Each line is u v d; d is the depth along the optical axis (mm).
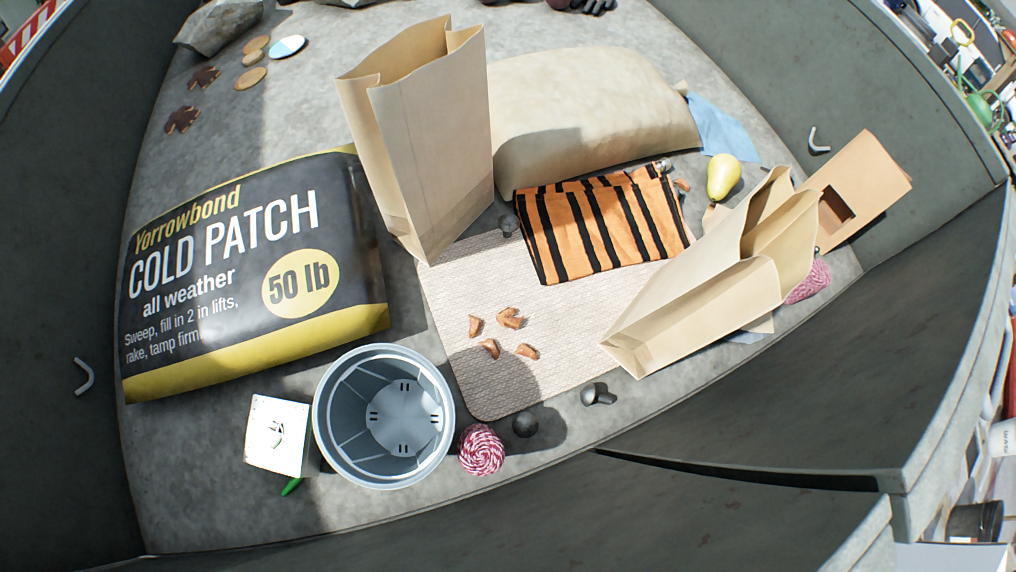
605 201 581
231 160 588
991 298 104
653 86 587
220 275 413
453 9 802
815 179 529
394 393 450
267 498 388
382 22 770
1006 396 1042
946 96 280
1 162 181
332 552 291
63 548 158
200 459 393
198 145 602
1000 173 220
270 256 428
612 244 552
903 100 375
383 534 331
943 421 75
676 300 308
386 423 433
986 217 200
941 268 216
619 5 875
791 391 240
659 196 587
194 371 382
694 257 316
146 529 328
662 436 334
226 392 436
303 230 445
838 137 556
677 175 628
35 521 135
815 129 601
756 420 227
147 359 364
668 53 791
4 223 198
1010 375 1067
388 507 404
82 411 310
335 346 433
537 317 507
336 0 756
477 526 273
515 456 441
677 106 581
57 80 285
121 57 487
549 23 795
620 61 603
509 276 527
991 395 98
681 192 594
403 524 359
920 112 349
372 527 381
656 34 825
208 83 676
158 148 599
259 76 679
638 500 198
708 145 663
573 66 583
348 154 531
